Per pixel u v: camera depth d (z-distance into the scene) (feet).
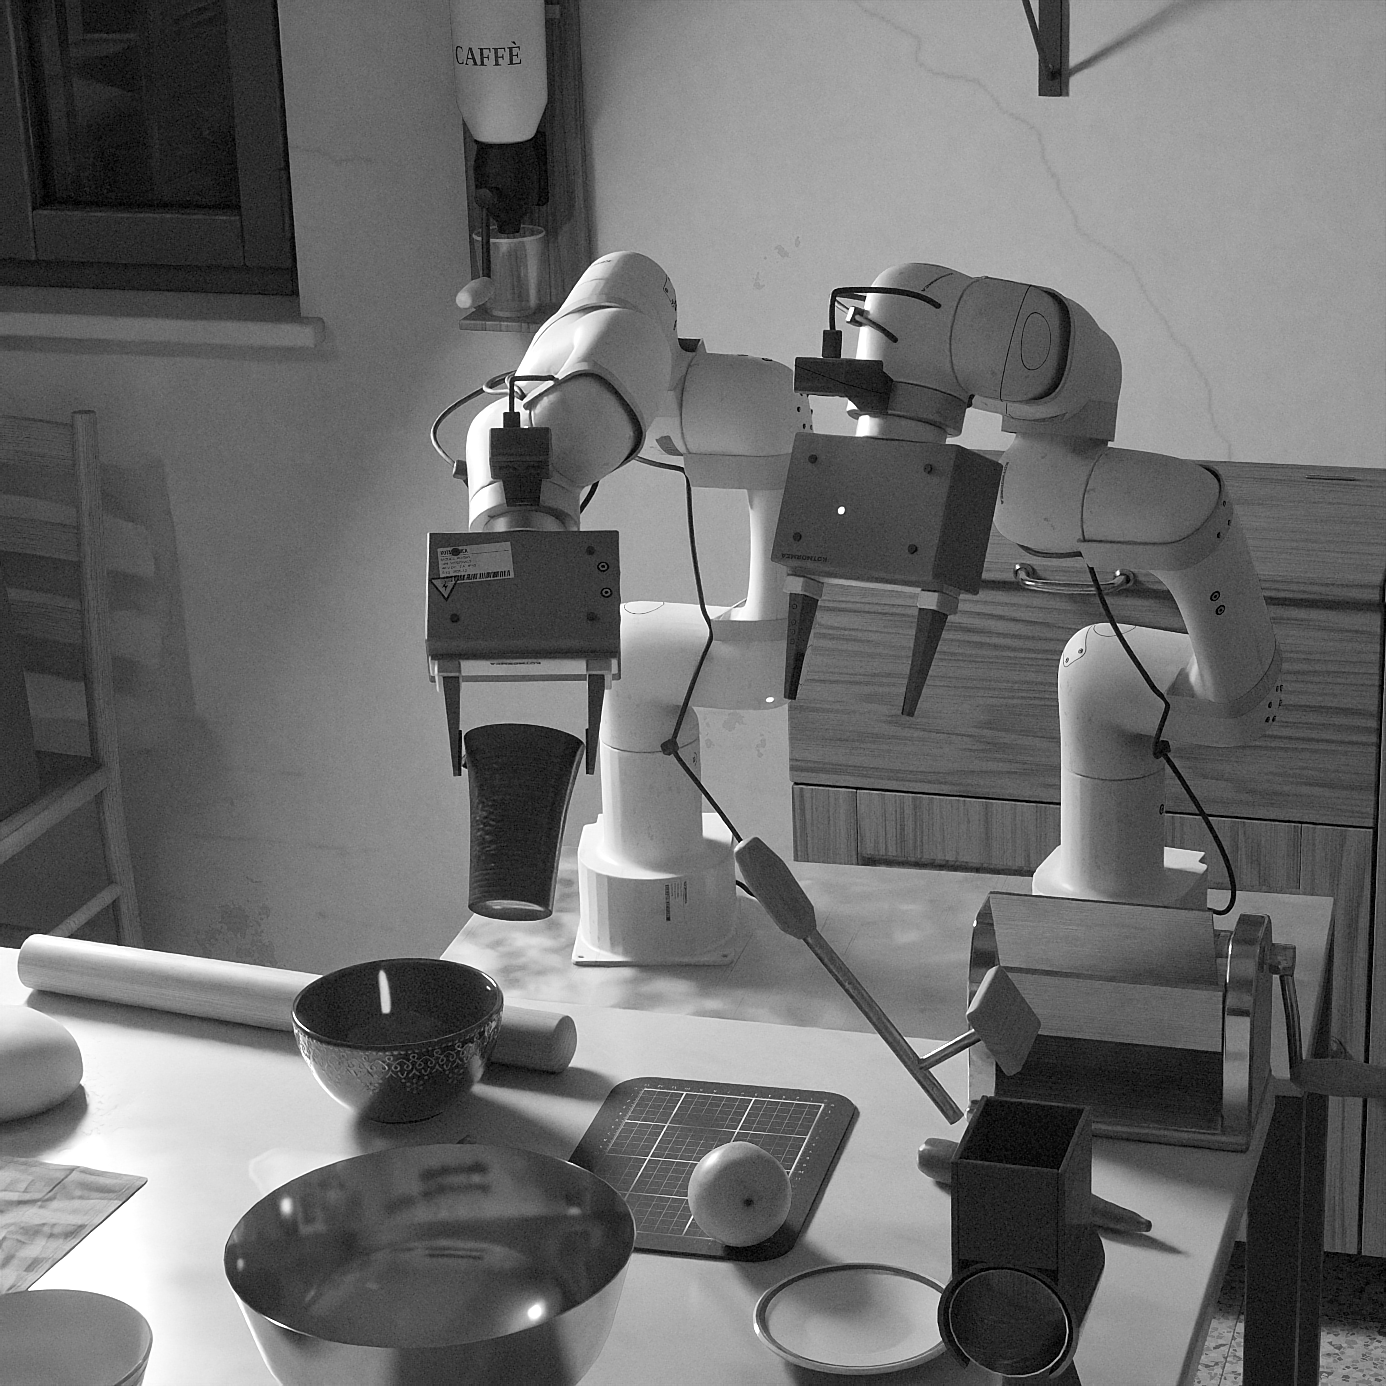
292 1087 7.809
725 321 12.105
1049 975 7.364
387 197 12.330
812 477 7.166
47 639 13.412
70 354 12.943
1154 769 8.262
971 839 11.139
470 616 7.339
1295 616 10.548
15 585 13.371
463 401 7.961
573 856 9.374
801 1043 7.937
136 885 13.686
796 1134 7.476
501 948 8.791
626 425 7.534
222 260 12.881
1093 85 11.423
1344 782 10.686
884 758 11.132
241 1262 6.380
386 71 12.164
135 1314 6.443
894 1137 7.466
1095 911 7.155
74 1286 6.962
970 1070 7.499
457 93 11.747
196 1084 7.842
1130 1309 6.726
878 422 7.082
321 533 12.884
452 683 7.324
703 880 8.622
